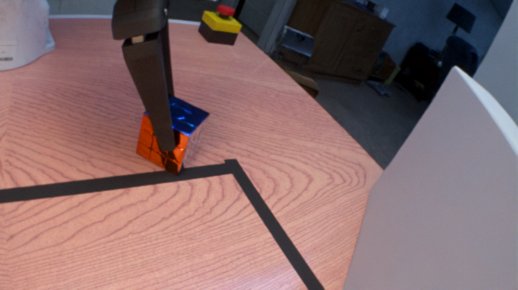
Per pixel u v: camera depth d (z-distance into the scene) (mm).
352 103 2852
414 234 228
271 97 594
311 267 327
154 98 277
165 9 244
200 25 716
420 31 3897
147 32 226
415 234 226
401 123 3016
